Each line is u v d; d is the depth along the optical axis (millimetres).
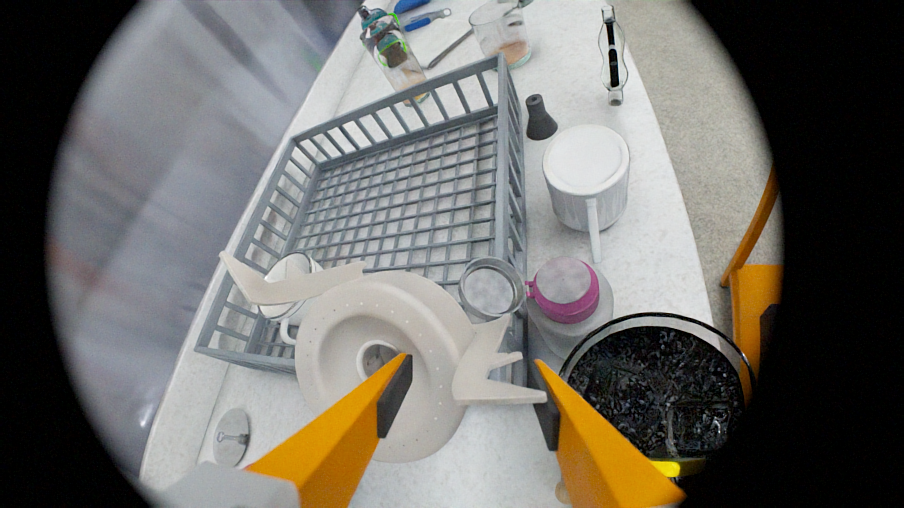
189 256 460
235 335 442
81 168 338
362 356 118
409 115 597
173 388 409
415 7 887
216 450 406
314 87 711
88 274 341
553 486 229
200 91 488
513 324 304
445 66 628
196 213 475
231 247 513
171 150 446
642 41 1626
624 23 1770
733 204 1024
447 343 95
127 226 388
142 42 401
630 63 403
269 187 522
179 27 453
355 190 541
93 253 349
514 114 388
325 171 633
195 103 480
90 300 340
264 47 605
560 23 524
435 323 96
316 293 114
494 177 408
